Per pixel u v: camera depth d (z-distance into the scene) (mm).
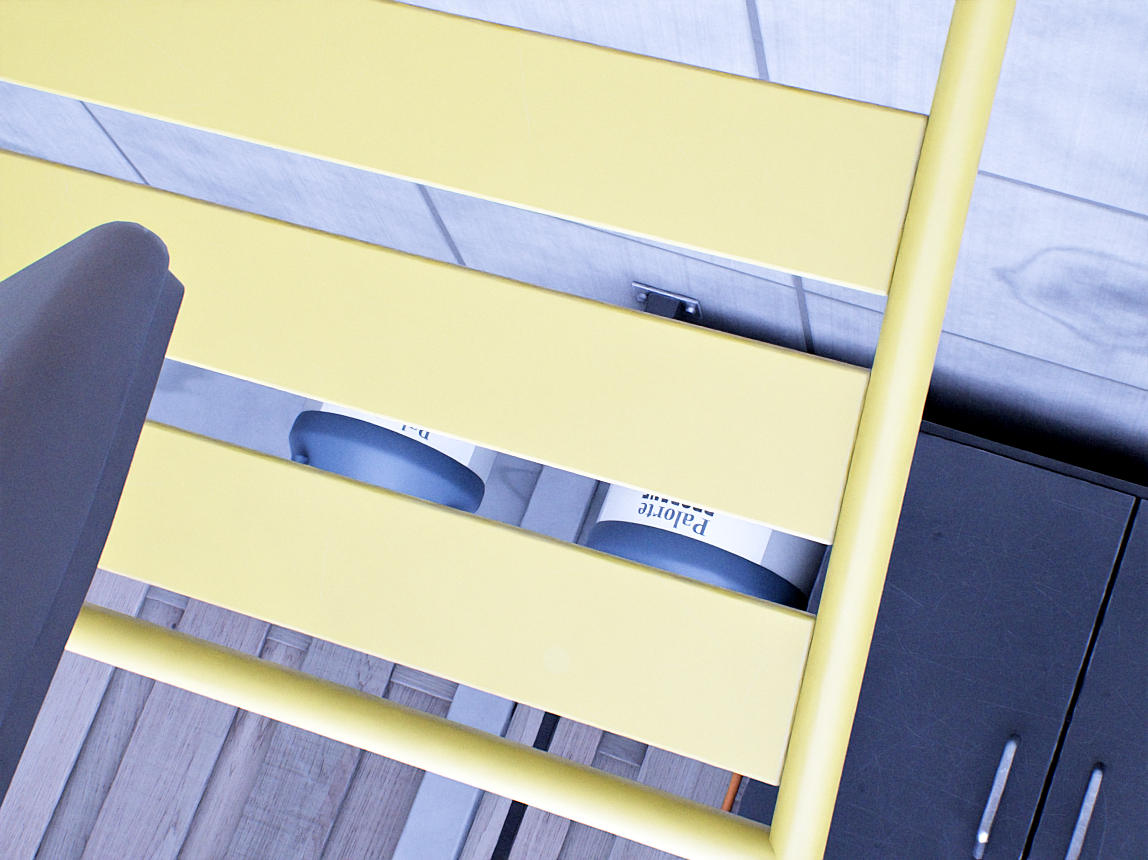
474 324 803
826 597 761
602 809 794
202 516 849
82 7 850
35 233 865
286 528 837
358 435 3635
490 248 3332
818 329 3159
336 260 821
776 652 773
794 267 760
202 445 847
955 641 2992
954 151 732
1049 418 3168
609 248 3153
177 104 839
